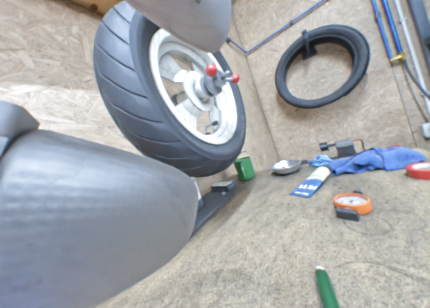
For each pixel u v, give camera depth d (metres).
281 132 1.513
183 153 0.247
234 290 0.199
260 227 0.307
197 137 0.289
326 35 1.044
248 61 1.559
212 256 0.271
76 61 0.388
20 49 0.315
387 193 0.285
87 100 0.385
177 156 0.245
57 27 0.374
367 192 0.307
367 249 0.195
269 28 1.391
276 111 1.500
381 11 0.999
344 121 1.218
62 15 0.389
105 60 0.203
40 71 0.330
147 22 0.249
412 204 0.242
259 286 0.193
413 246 0.181
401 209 0.239
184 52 0.372
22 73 0.309
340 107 1.215
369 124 1.139
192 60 0.404
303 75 1.314
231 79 0.345
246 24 1.499
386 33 1.006
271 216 0.332
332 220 0.263
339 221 0.256
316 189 0.371
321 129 1.317
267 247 0.251
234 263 0.241
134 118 0.210
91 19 0.443
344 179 0.387
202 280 0.229
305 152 1.425
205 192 0.630
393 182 0.312
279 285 0.187
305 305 0.159
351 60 1.126
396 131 1.068
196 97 0.344
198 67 0.425
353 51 0.992
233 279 0.214
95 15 0.455
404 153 0.368
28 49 0.324
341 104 1.208
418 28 0.907
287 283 0.186
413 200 0.249
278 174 0.583
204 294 0.206
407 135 1.042
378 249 0.191
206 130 0.373
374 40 1.042
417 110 0.996
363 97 1.129
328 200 0.322
